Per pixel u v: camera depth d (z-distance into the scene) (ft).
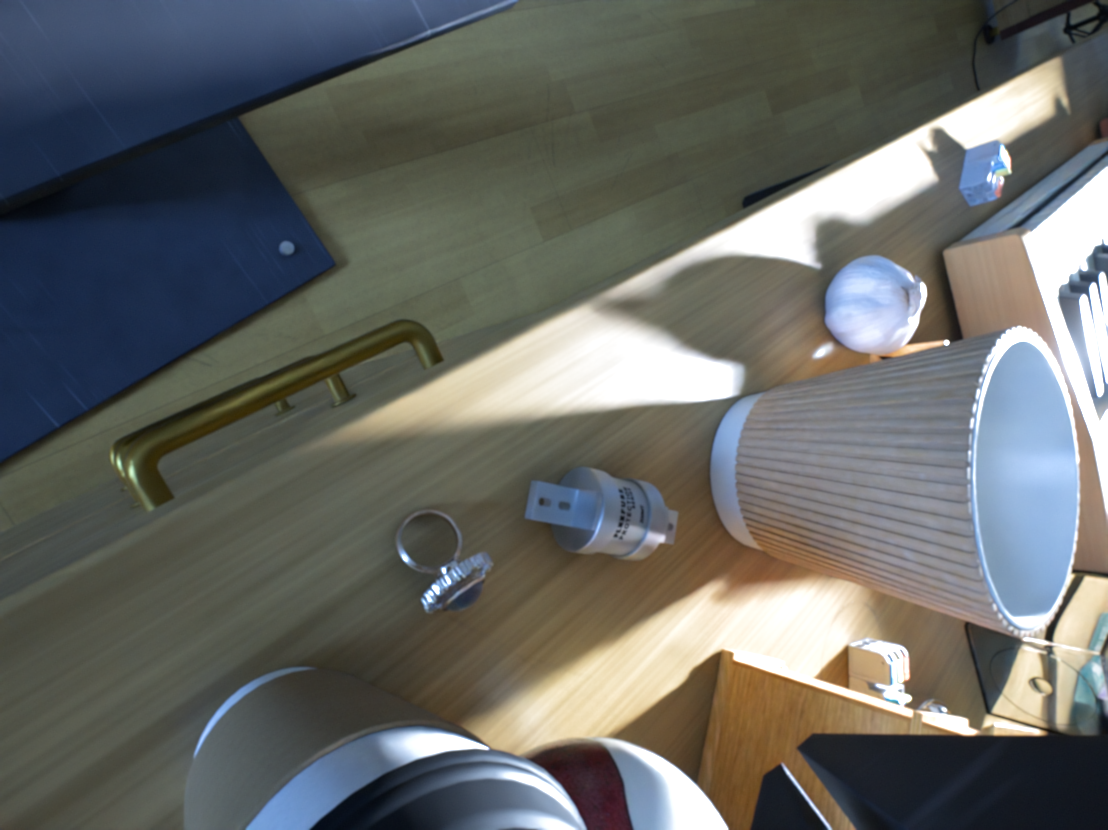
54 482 2.377
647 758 0.608
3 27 0.780
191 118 0.902
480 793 0.317
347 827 0.292
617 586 0.816
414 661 0.651
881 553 0.705
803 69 5.475
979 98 1.585
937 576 0.663
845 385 0.784
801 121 5.420
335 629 0.606
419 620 0.656
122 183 2.507
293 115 2.946
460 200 3.448
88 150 0.829
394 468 0.647
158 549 0.524
